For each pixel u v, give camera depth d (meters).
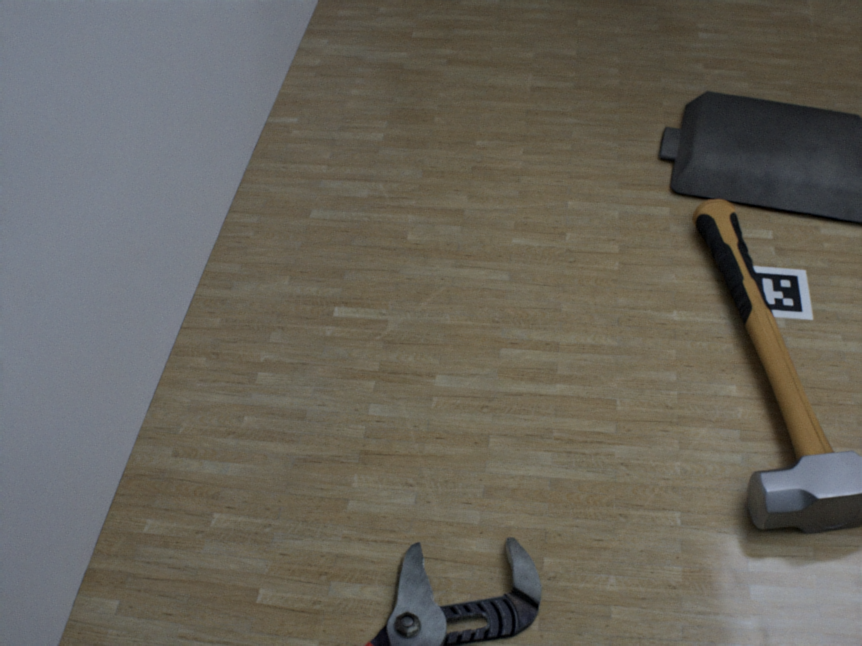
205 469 0.966
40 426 0.795
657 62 1.428
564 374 1.035
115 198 0.908
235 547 0.906
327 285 1.133
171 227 1.048
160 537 0.914
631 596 0.861
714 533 0.901
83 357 0.866
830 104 1.353
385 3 1.560
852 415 0.986
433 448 0.977
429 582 0.858
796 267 1.133
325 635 0.845
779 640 0.826
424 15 1.531
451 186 1.245
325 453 0.976
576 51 1.451
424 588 0.854
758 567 0.875
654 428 0.985
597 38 1.475
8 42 0.702
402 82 1.405
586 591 0.867
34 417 0.785
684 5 1.541
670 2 1.547
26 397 0.770
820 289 1.108
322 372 1.046
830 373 1.025
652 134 1.310
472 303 1.108
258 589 0.876
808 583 0.861
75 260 0.839
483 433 0.987
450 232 1.188
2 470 0.739
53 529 0.825
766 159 1.201
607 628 0.842
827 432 0.973
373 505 0.934
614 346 1.059
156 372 1.034
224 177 1.202
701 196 1.214
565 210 1.209
